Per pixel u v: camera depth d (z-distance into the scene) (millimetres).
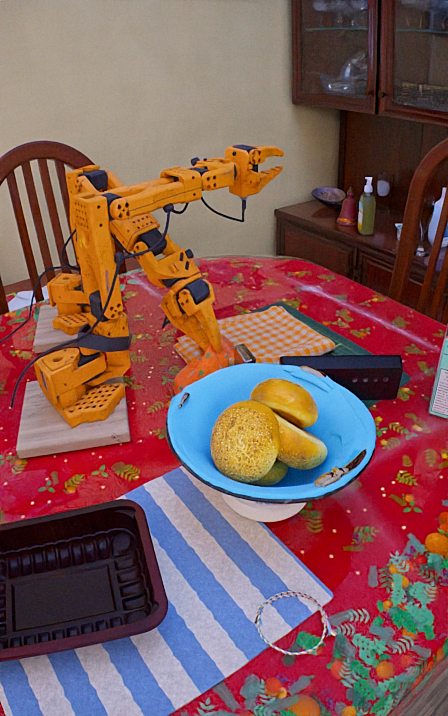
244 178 666
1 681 347
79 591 426
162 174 624
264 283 970
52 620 400
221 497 522
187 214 1957
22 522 448
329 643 380
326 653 372
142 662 369
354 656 367
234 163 663
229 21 1680
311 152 2167
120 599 417
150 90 1649
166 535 482
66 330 794
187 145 1825
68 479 555
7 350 800
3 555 446
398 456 562
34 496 532
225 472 454
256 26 1747
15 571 442
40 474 562
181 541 475
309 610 404
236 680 358
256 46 1788
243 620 400
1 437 617
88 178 669
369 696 335
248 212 2117
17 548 449
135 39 1533
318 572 442
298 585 427
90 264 577
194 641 385
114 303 589
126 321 618
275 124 1998
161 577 401
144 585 420
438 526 472
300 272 1005
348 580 431
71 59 1451
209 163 652
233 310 881
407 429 601
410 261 1163
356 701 333
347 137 2182
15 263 1651
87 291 615
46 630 388
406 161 1966
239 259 1062
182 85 1705
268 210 2173
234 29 1706
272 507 463
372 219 1787
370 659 363
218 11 1639
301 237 2075
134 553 457
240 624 397
